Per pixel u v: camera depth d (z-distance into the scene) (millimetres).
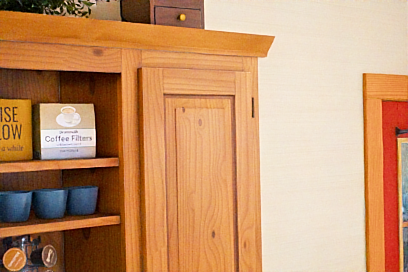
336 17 2647
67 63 1590
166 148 1745
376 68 2796
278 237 2454
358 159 2726
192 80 1788
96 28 1607
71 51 1596
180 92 1764
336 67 2646
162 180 1729
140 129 1704
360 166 2733
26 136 1657
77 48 1606
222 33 1831
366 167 2738
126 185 1687
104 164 1674
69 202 1710
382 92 2787
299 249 2520
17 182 1846
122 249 1696
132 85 1698
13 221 1602
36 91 1880
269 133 2428
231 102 1879
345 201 2678
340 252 2659
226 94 1859
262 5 2408
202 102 1815
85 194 1704
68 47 1591
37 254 1629
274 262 2442
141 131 1701
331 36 2629
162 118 1729
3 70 1822
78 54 1607
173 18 1855
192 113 1787
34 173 1876
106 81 1758
